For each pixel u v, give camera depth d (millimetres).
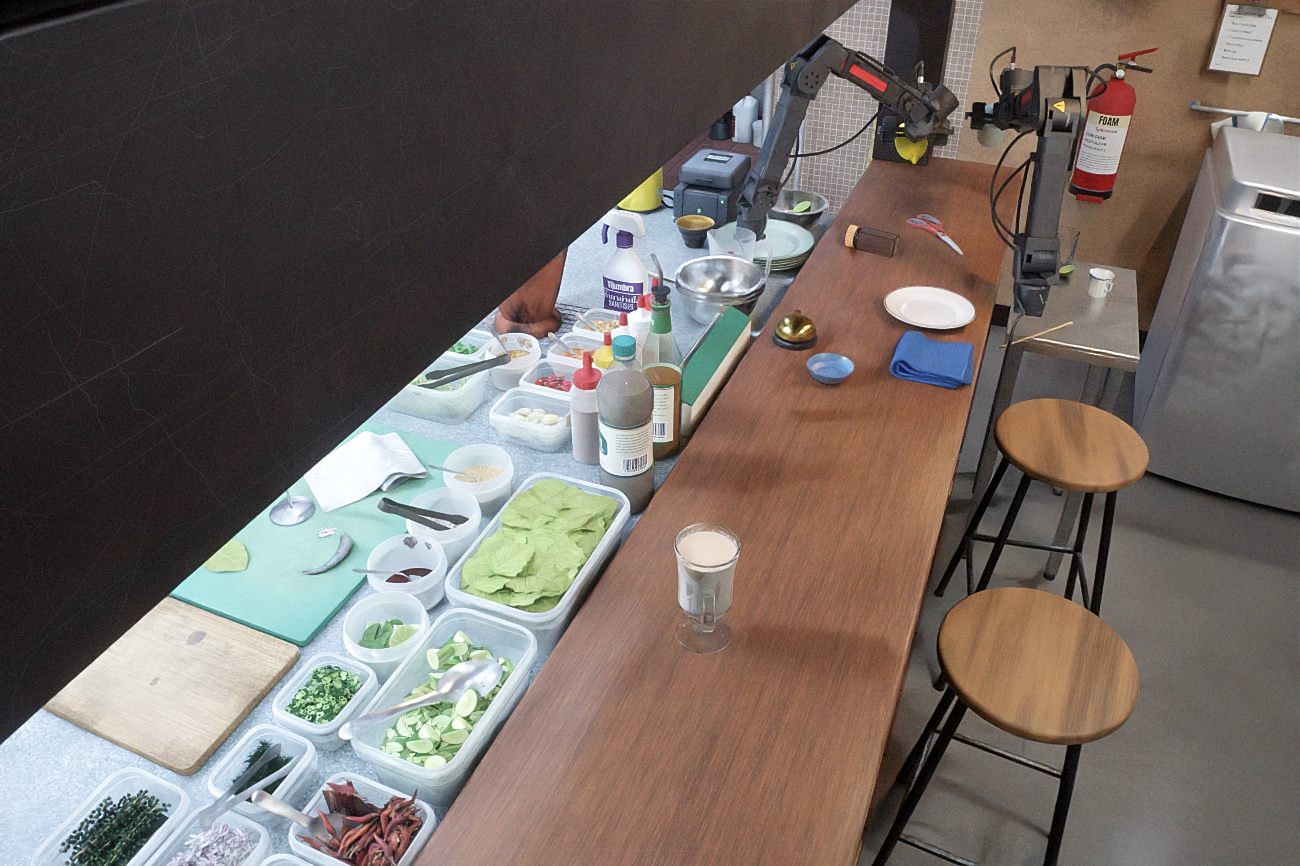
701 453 1461
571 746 1023
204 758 1061
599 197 620
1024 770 2083
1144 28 3020
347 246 395
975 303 1869
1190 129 3126
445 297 475
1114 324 2246
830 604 1197
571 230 592
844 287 1926
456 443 1579
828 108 3574
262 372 365
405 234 432
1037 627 1558
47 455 283
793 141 1992
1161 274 3419
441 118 437
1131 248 3412
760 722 1048
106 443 303
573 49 541
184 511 342
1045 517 2798
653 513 1345
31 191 259
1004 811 2000
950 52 3298
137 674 1151
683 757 1011
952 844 1939
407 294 444
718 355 1677
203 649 1186
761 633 1157
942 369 1620
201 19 300
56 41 256
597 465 1528
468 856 916
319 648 1209
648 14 627
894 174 2468
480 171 479
